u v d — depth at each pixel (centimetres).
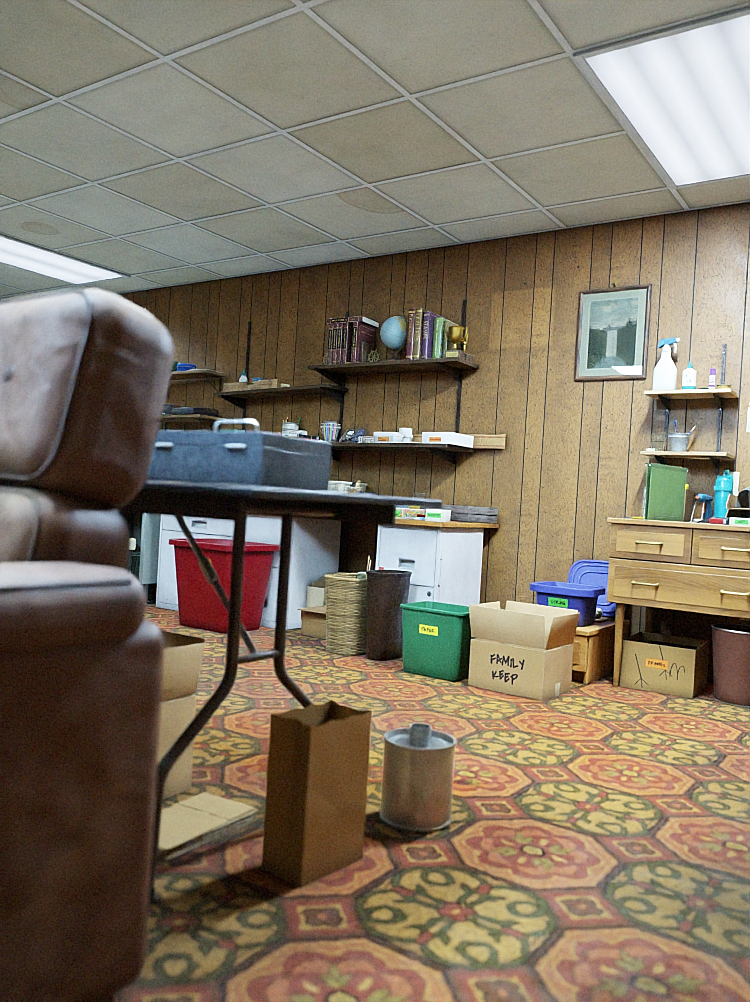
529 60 266.6
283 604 169.0
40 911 96.2
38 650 94.7
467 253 453.4
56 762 96.9
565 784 218.4
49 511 110.3
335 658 372.3
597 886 159.5
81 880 100.7
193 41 267.3
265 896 147.6
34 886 95.4
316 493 139.3
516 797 206.2
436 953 132.2
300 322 520.2
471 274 451.6
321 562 465.5
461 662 339.8
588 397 411.6
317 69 280.2
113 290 614.2
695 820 197.8
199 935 133.3
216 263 525.1
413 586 396.3
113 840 104.5
